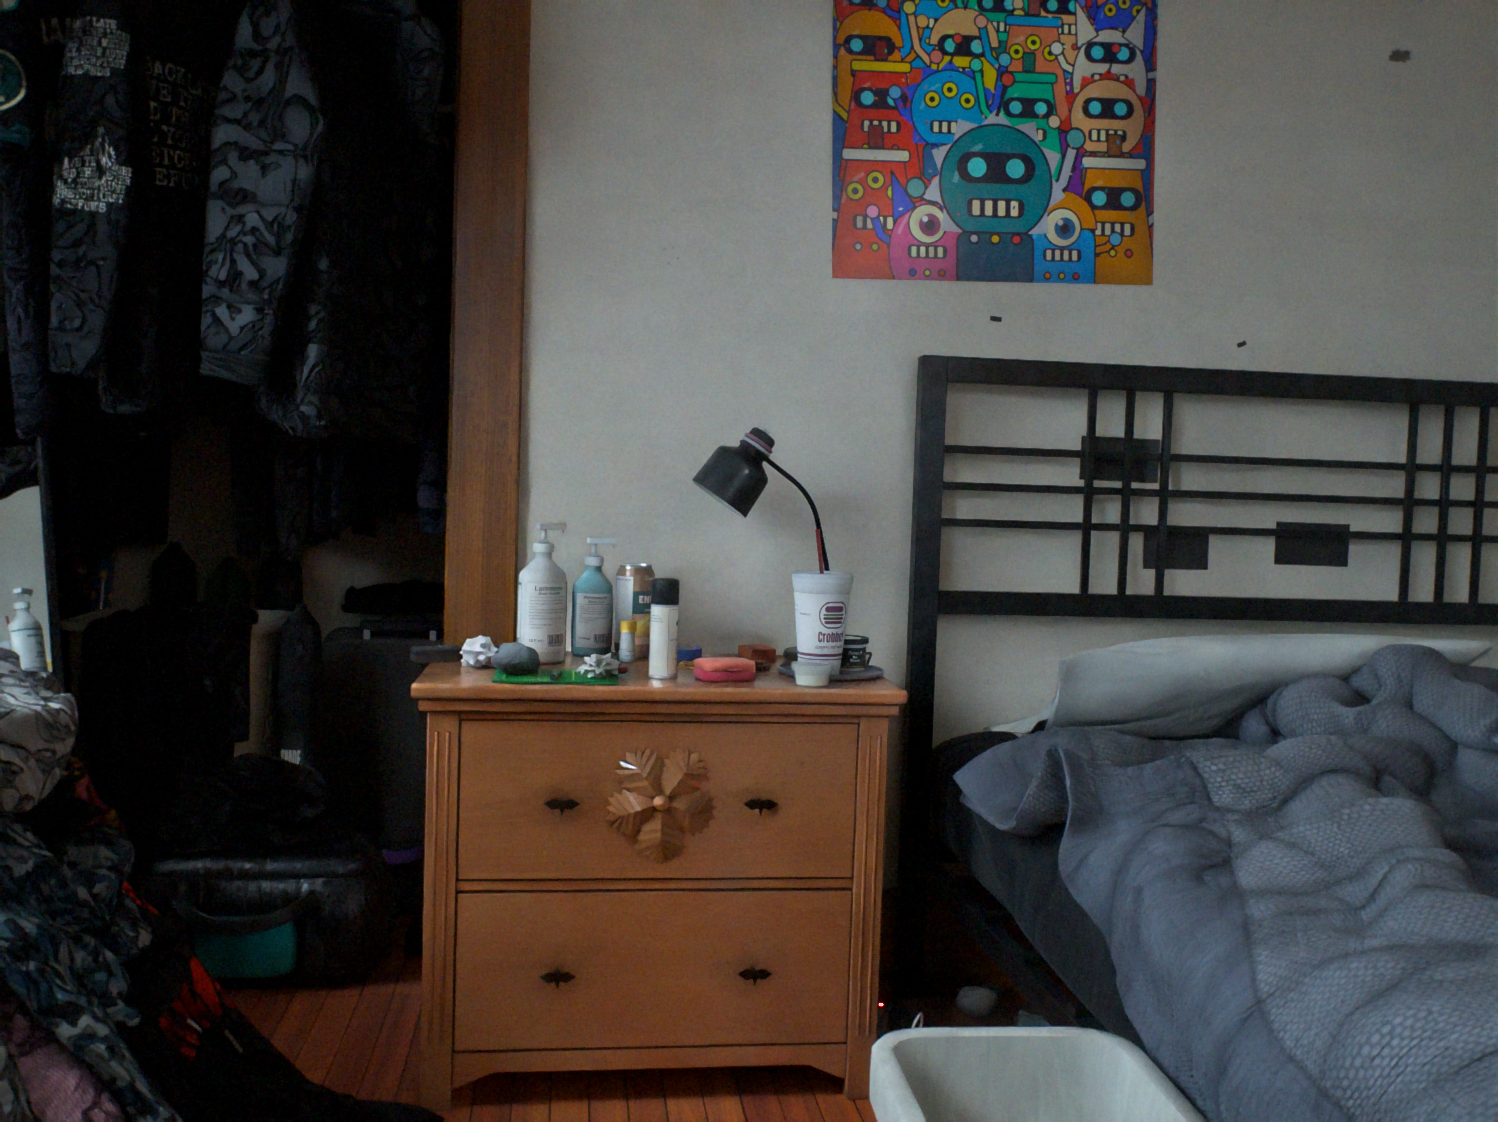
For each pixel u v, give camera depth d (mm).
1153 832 1479
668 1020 1959
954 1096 1371
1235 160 2479
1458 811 1683
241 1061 1745
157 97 2082
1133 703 2102
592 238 2328
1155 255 2468
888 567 2432
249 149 2017
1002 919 1963
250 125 2015
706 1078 2059
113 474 2629
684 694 1910
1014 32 2408
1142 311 2471
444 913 1902
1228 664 2081
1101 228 2449
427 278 2382
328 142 2176
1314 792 1583
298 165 1999
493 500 2311
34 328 2002
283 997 2324
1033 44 2414
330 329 2223
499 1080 2028
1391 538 2501
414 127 2183
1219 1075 1167
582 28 2307
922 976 2410
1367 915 1232
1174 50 2452
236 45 2017
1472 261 2554
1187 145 2465
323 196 2043
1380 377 2468
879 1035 2191
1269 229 2495
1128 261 2459
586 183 2322
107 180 1968
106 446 2528
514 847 1915
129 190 1973
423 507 2576
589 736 1921
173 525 3023
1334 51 2493
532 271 2318
